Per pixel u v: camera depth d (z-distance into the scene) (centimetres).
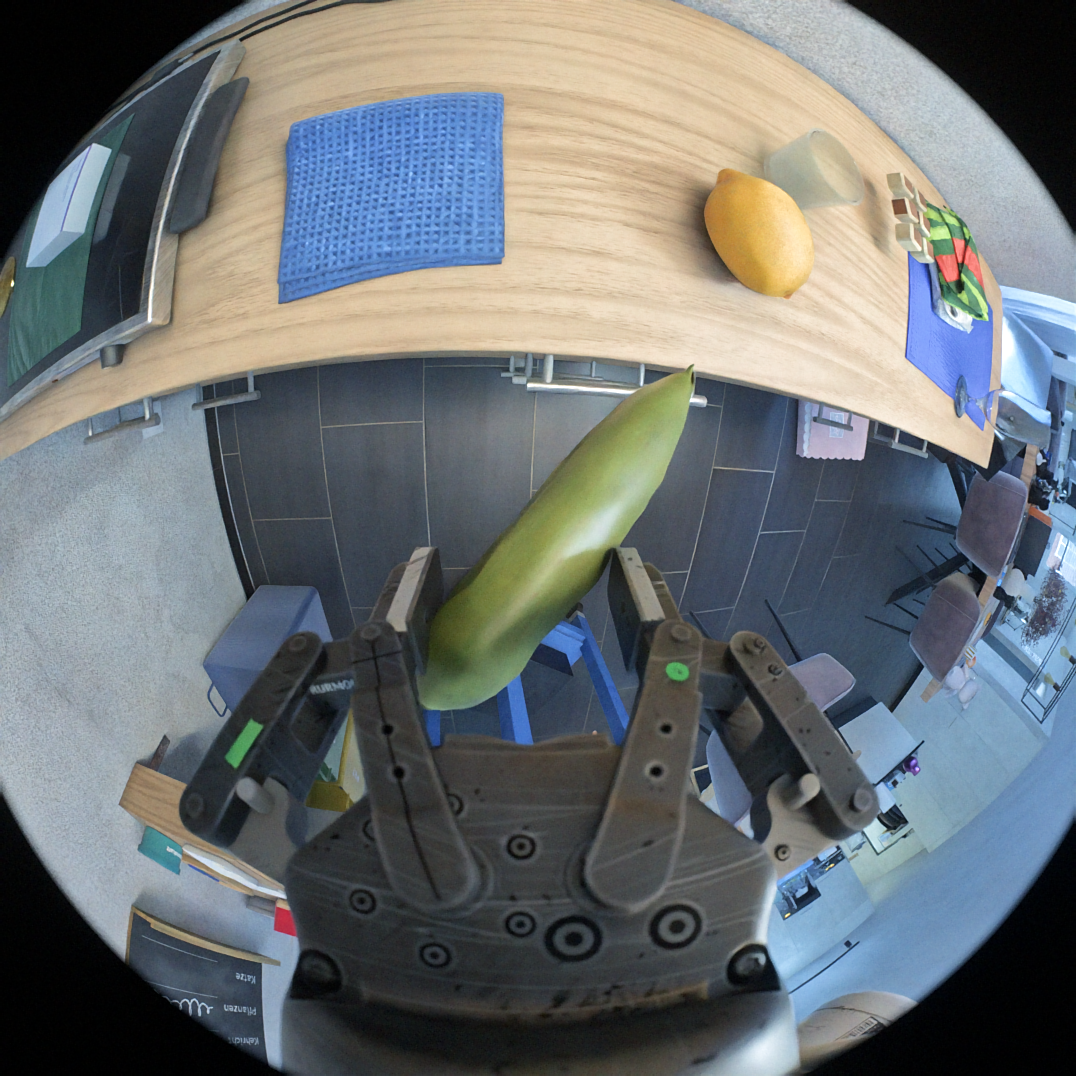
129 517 48.2
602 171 17.5
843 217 19.6
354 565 111.3
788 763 5.6
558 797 5.2
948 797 178.1
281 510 99.0
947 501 169.1
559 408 103.1
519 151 16.2
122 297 10.3
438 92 12.5
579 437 107.6
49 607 21.4
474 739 6.3
